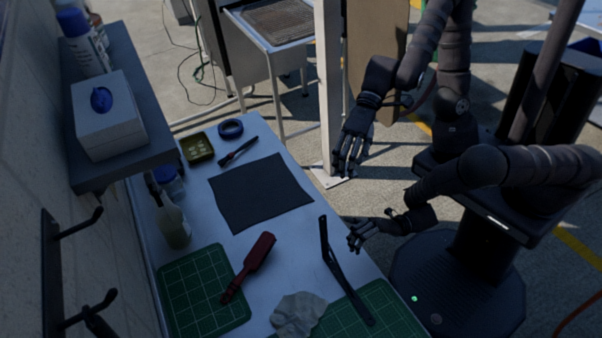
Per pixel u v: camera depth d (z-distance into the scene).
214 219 1.324
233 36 2.728
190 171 1.510
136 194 1.448
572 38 3.664
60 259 0.544
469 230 1.689
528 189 1.060
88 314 0.459
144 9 5.272
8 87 0.638
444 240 1.919
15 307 0.396
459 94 1.156
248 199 1.372
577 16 0.892
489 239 1.616
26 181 0.555
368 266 1.139
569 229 2.183
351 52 1.941
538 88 1.032
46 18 1.219
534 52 1.106
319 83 2.204
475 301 1.683
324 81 2.132
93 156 0.777
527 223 1.072
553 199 1.013
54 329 0.444
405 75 0.912
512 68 3.395
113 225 0.970
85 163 0.790
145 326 0.870
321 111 2.336
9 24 0.790
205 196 1.406
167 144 0.808
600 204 2.283
